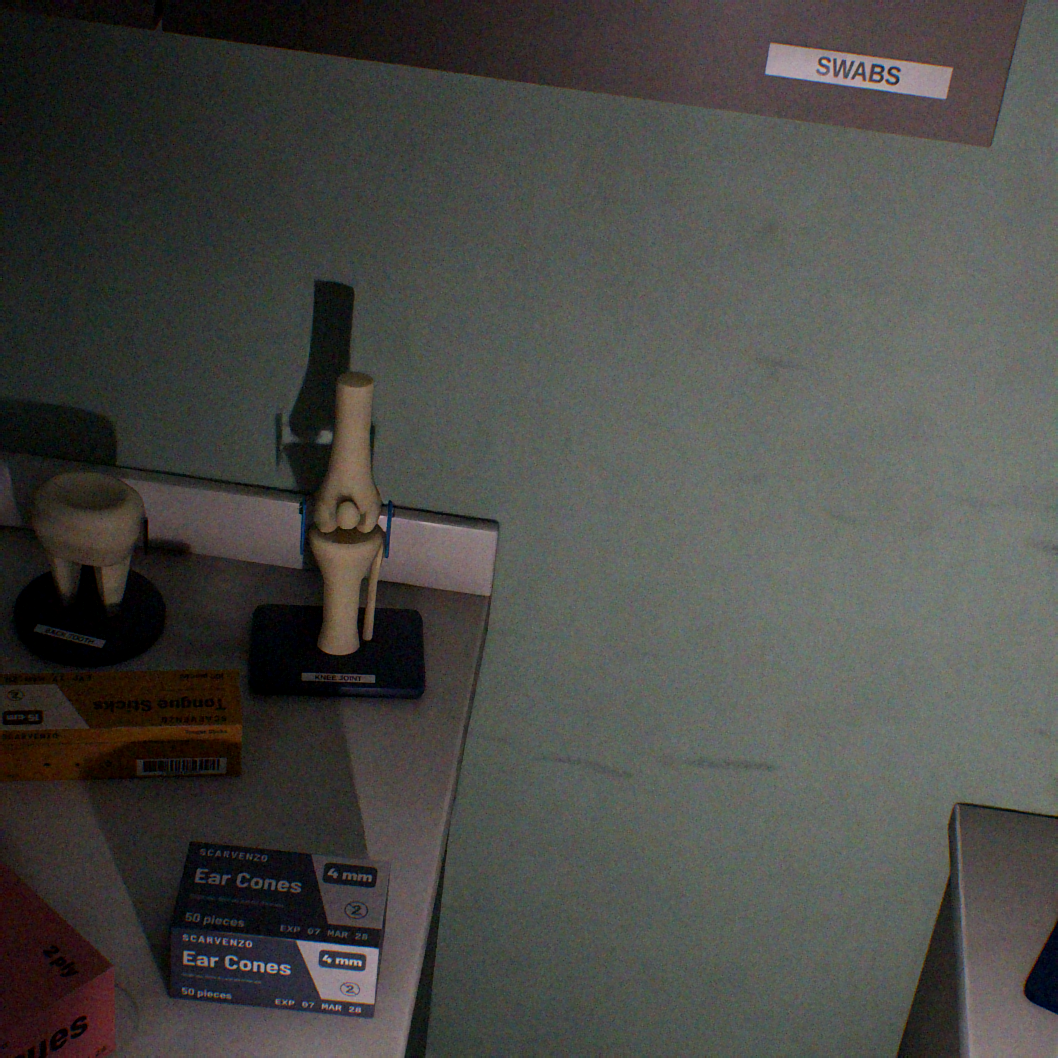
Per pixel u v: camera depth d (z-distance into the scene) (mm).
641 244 1518
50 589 1622
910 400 1566
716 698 1737
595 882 1864
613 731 1768
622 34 1078
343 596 1571
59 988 1263
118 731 1473
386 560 1674
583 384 1587
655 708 1750
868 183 1475
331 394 1614
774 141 1465
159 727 1476
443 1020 1979
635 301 1544
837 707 1730
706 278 1528
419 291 1558
